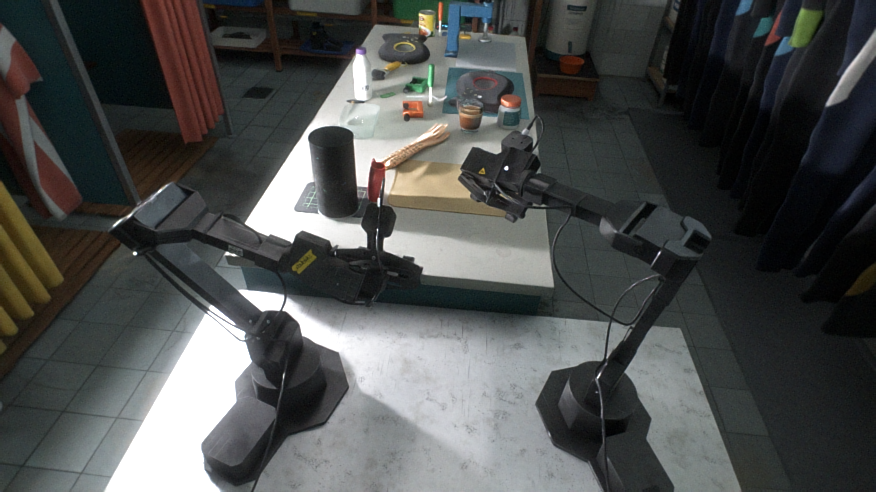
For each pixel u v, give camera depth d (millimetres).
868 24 1594
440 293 1132
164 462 831
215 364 985
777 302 2356
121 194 2356
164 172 2865
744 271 2516
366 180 1346
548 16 4236
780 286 2444
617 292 2355
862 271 1664
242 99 3720
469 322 1105
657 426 933
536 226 1230
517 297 1119
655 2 4093
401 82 1867
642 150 3447
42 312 2047
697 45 3070
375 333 1067
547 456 877
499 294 1118
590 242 2634
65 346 1951
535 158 770
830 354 2127
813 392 1972
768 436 1818
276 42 4002
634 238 644
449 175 1383
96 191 2357
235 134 3286
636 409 948
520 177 763
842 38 1825
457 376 994
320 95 3842
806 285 2460
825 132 1808
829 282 1711
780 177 2201
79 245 2355
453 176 1381
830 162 1883
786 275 2510
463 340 1065
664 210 691
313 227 1180
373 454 862
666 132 3673
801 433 1830
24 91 1906
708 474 866
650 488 788
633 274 2459
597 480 843
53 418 1720
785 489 1669
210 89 2907
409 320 1100
